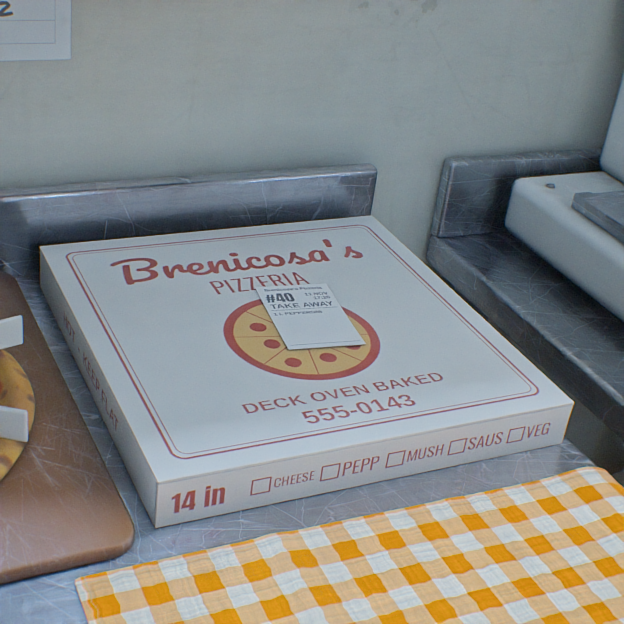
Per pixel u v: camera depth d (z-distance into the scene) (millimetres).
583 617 751
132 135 1096
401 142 1241
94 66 1042
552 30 1249
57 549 734
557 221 1222
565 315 1178
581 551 811
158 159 1122
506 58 1242
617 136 1295
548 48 1260
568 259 1212
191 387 865
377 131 1219
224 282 1021
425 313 1014
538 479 884
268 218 1166
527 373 941
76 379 933
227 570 751
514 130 1301
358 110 1194
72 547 737
